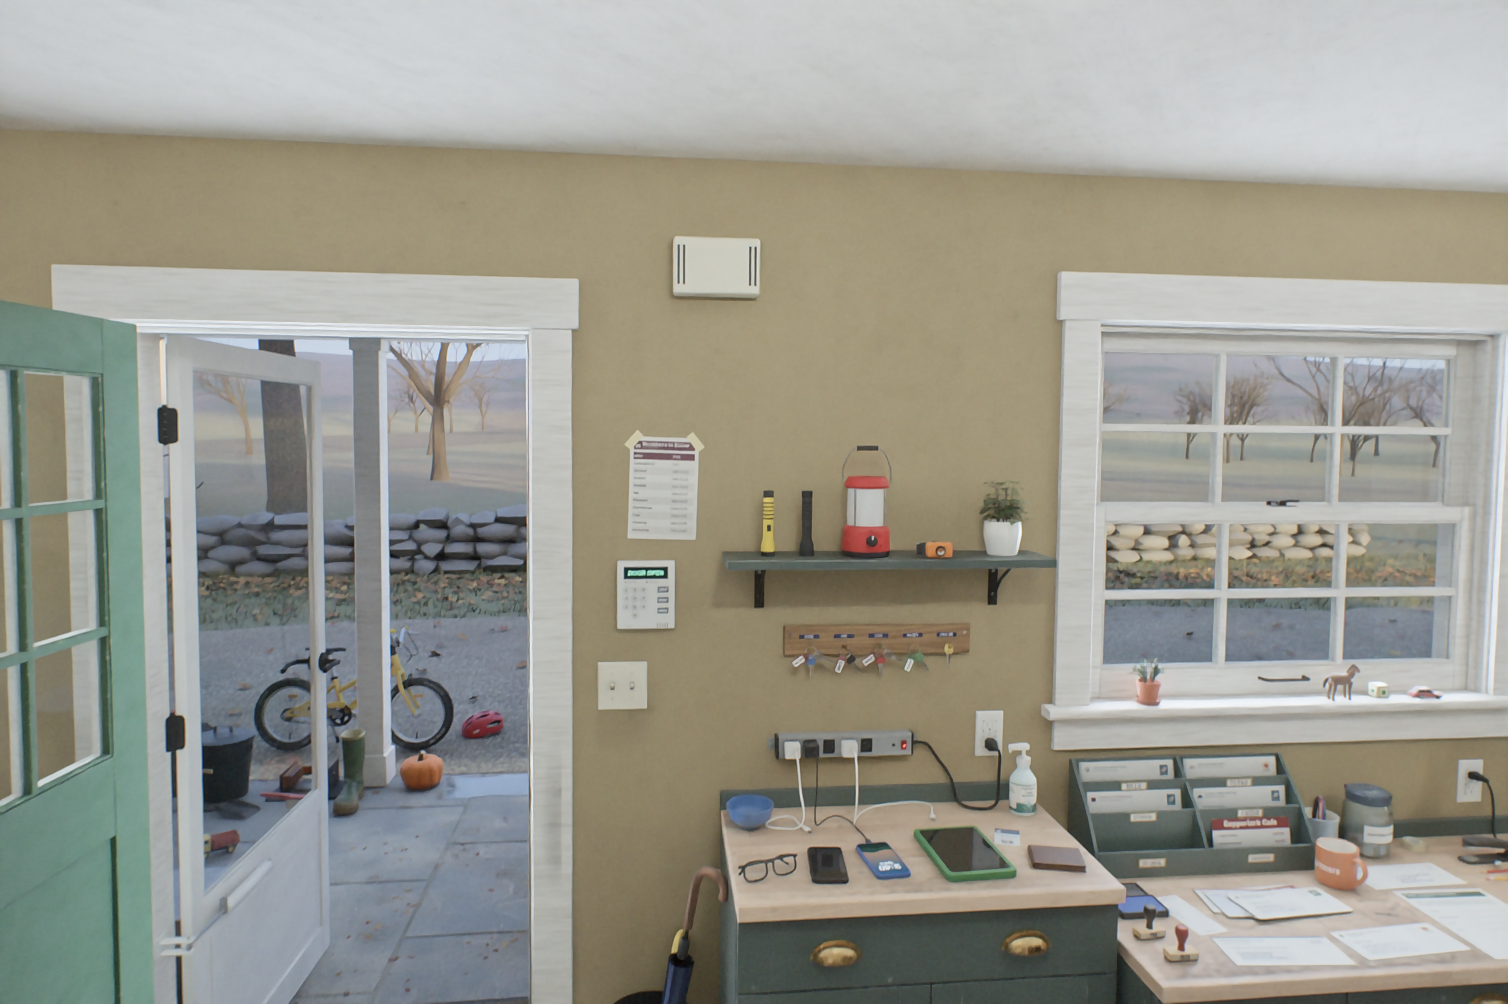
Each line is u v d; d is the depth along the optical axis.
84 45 1.568
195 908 2.351
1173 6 1.388
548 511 2.166
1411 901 2.113
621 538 2.206
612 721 2.227
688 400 2.206
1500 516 2.446
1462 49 1.531
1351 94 1.736
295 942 2.965
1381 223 2.379
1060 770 2.362
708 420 2.214
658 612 2.198
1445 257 2.404
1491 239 2.415
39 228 2.028
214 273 2.052
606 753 2.230
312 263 2.095
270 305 2.068
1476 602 2.499
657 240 2.178
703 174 2.181
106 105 1.860
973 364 2.279
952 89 1.730
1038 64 1.610
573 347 2.169
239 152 2.065
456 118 1.917
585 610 2.206
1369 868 2.271
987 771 2.340
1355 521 2.469
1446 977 1.841
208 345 2.401
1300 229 2.355
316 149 2.083
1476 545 2.495
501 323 2.126
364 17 1.451
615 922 2.255
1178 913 2.050
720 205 2.189
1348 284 2.353
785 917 1.797
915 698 2.309
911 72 1.651
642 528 2.209
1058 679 2.329
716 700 2.253
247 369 2.614
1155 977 1.808
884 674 2.296
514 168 2.133
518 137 2.037
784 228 2.209
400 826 4.262
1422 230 2.392
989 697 2.330
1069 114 1.858
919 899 1.825
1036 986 1.889
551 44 1.546
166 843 2.282
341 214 2.096
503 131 1.998
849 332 2.240
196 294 2.050
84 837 1.893
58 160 2.025
